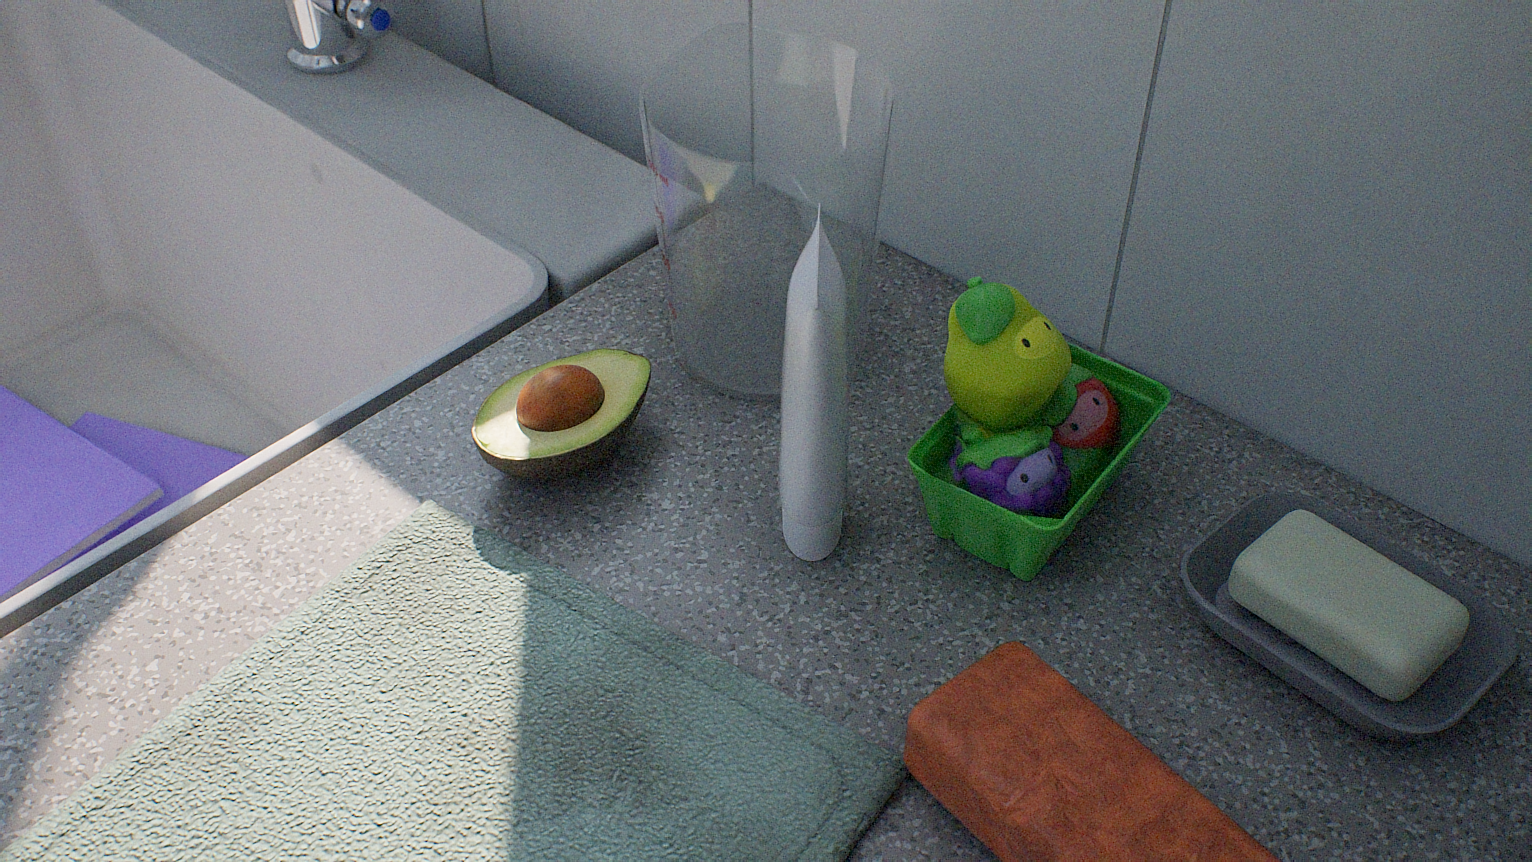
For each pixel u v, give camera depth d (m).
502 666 0.623
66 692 0.620
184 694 0.619
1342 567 0.617
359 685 0.616
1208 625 0.633
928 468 0.651
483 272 0.878
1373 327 0.663
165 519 0.693
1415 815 0.574
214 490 0.707
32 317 1.259
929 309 0.806
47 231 1.238
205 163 1.075
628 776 0.583
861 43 0.790
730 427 0.737
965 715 0.556
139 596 0.658
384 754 0.591
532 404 0.685
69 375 1.248
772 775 0.583
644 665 0.623
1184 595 0.656
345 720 0.603
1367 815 0.574
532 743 0.595
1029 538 0.631
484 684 0.616
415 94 0.975
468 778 0.583
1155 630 0.641
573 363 0.730
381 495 0.703
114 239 1.267
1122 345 0.771
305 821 0.569
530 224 0.866
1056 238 0.765
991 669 0.572
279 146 0.983
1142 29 0.667
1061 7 0.691
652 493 0.704
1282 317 0.694
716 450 0.725
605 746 0.593
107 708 0.614
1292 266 0.676
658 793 0.577
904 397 0.753
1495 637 0.615
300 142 0.960
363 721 0.603
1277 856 0.561
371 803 0.575
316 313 1.065
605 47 0.945
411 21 1.089
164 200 1.160
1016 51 0.721
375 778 0.583
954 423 0.667
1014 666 0.573
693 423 0.740
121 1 1.071
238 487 0.717
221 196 1.083
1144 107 0.687
